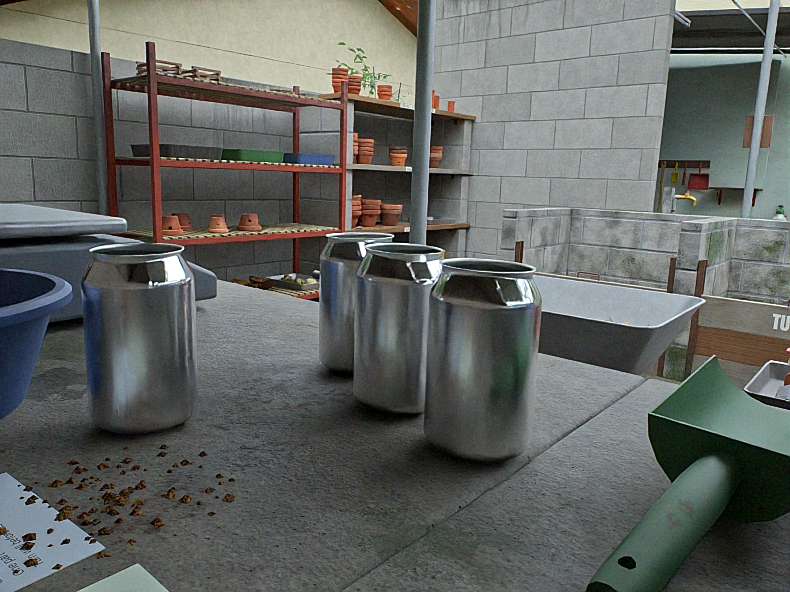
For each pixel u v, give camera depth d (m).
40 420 0.395
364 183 4.460
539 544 0.278
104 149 2.941
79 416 0.403
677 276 3.002
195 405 0.397
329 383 0.484
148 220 3.237
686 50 7.026
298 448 0.367
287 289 3.566
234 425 0.397
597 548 0.276
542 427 0.411
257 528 0.283
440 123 4.730
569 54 4.134
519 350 0.335
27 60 2.701
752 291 3.460
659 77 3.782
